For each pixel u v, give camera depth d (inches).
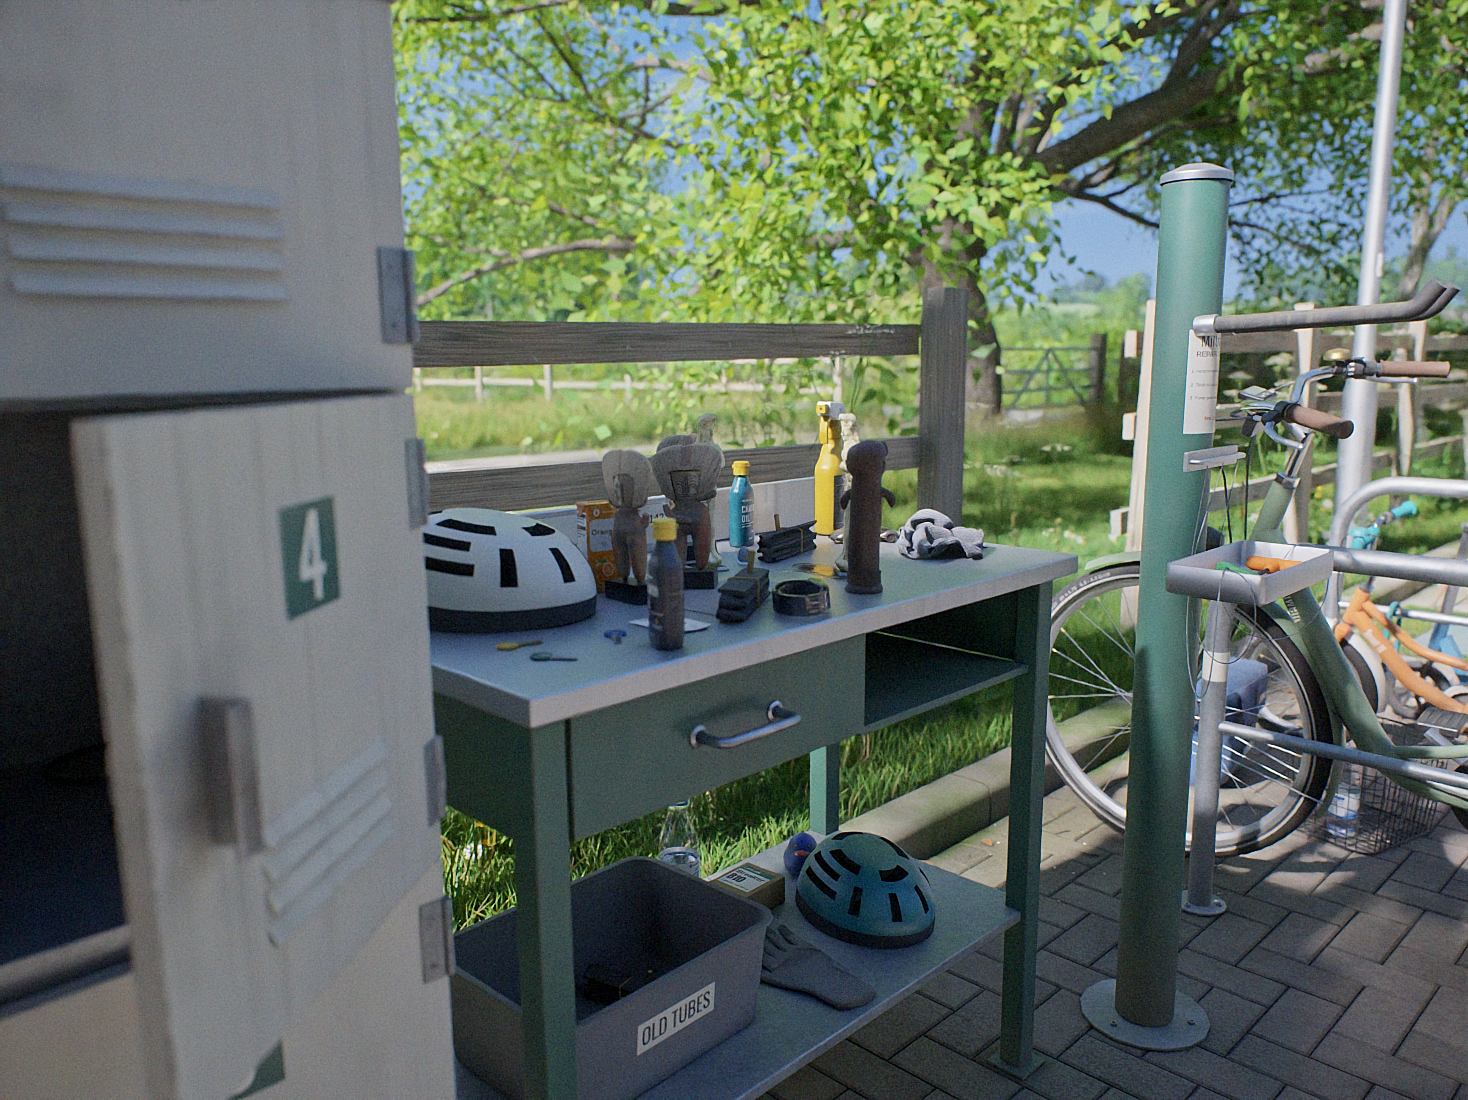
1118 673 148.31
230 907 26.64
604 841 97.96
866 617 53.10
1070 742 122.61
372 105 34.67
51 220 28.75
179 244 31.20
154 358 31.10
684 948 63.38
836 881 73.88
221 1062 26.36
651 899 65.03
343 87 33.96
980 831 109.07
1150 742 73.63
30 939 32.43
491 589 48.94
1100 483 348.44
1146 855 74.93
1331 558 70.85
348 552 32.37
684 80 215.72
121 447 22.55
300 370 34.06
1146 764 74.01
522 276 509.15
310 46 33.11
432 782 38.59
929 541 67.62
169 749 24.24
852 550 56.46
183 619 24.66
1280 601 180.52
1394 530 245.85
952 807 106.18
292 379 33.92
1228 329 66.88
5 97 27.92
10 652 45.66
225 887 26.42
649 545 68.71
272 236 32.76
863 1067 73.26
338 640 31.84
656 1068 53.71
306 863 30.12
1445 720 89.75
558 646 46.85
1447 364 87.88
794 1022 59.14
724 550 69.40
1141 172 605.83
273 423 28.23
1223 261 68.28
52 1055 31.38
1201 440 69.70
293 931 29.08
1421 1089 70.61
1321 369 90.26
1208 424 69.70
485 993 51.66
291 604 29.16
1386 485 128.26
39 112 28.47
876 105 202.28
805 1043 57.34
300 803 29.75
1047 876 99.72
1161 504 70.95
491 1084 53.86
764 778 109.22
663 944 64.56
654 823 100.76
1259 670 120.92
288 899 28.86
